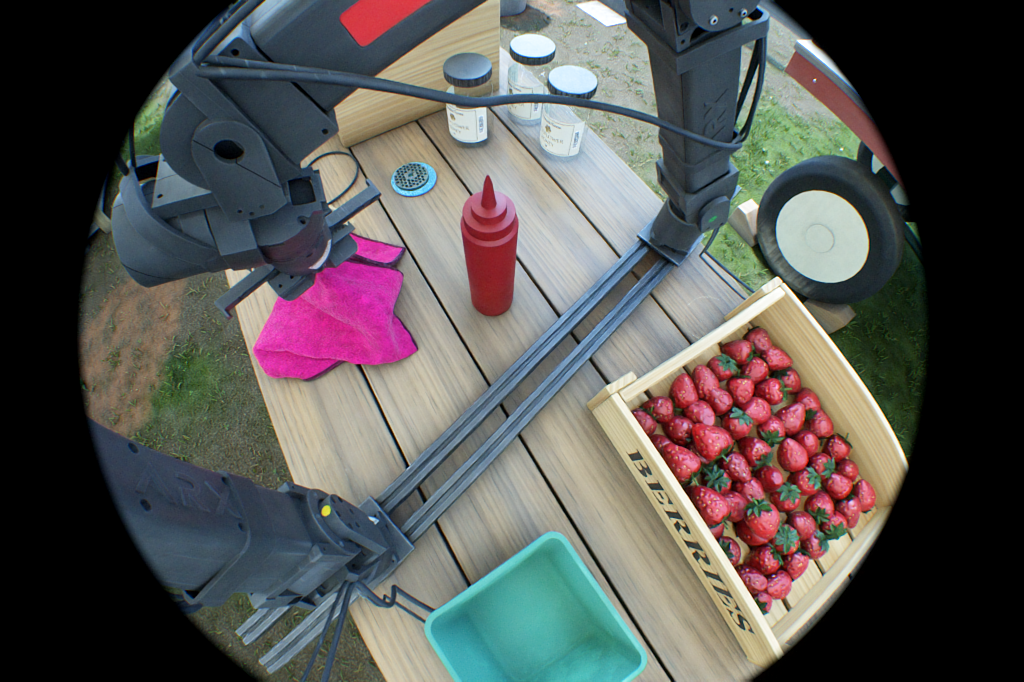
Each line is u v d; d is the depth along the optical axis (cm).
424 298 48.2
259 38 12.0
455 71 48.0
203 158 14.1
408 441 41.3
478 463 38.9
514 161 57.7
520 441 41.5
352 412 42.5
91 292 147.3
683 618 34.6
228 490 18.0
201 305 144.7
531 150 58.6
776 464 39.6
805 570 32.9
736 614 30.6
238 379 133.0
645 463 34.9
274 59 12.9
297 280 31.0
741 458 37.3
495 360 45.2
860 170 104.0
